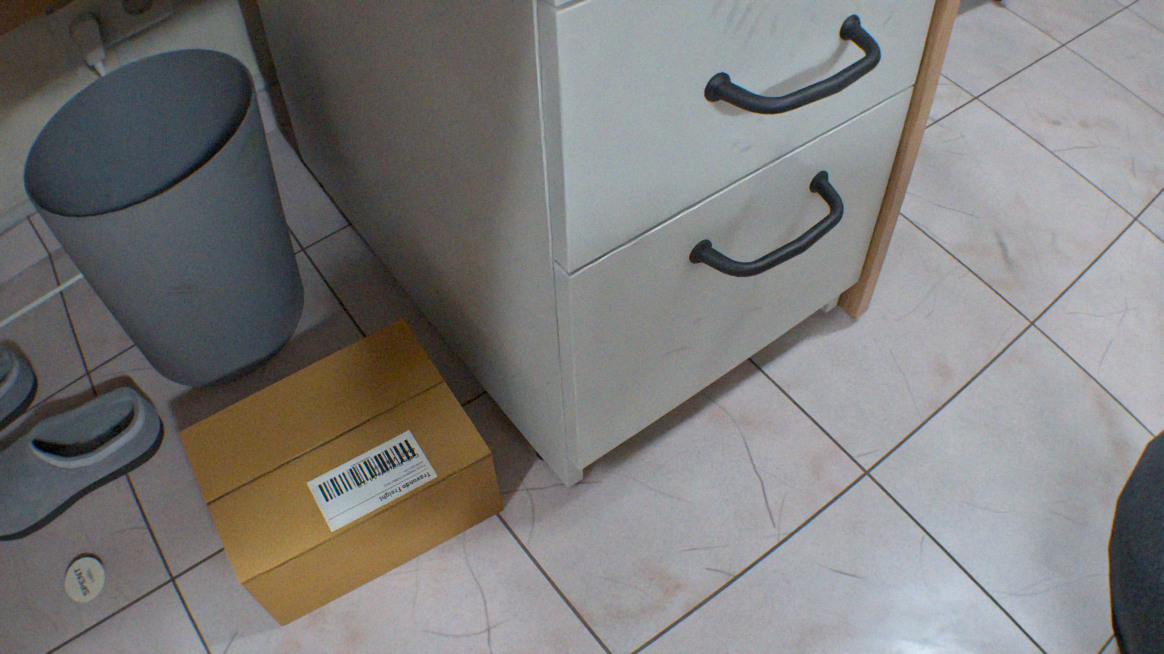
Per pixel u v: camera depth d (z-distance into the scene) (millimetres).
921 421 869
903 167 760
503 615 761
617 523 814
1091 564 756
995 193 1075
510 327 717
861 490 825
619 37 448
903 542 788
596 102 472
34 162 744
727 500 825
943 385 895
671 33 470
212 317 828
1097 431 849
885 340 934
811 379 906
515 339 722
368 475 725
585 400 688
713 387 904
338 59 753
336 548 709
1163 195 1079
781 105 511
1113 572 329
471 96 545
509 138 530
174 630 745
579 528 812
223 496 717
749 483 835
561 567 789
